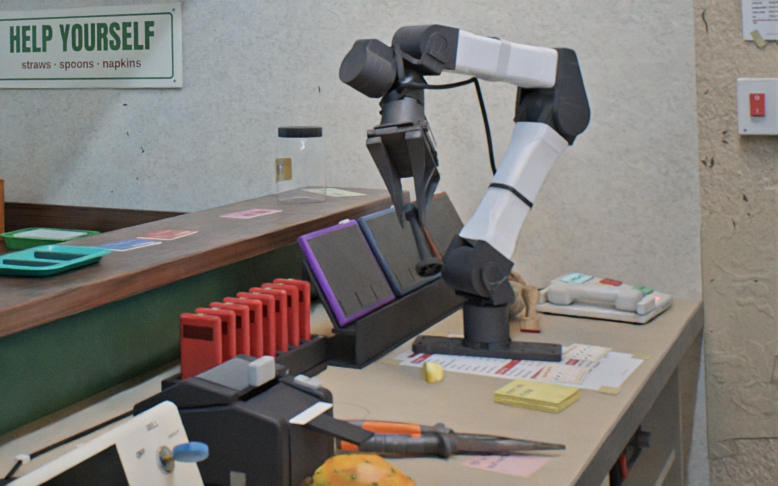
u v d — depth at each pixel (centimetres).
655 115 206.4
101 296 137.2
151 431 98.1
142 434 96.9
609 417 137.1
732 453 198.5
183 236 170.9
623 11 209.6
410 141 153.3
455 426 134.6
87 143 267.3
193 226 181.4
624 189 208.7
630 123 208.5
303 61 240.8
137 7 260.1
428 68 161.7
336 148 236.6
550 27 216.0
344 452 126.2
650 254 206.2
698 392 201.6
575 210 212.8
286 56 242.8
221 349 138.2
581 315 189.4
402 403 144.0
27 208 272.9
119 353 155.4
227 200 248.7
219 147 250.1
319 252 167.2
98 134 265.8
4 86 278.4
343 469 105.1
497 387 150.4
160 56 256.7
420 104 161.5
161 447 97.7
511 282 187.9
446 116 225.3
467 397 146.1
